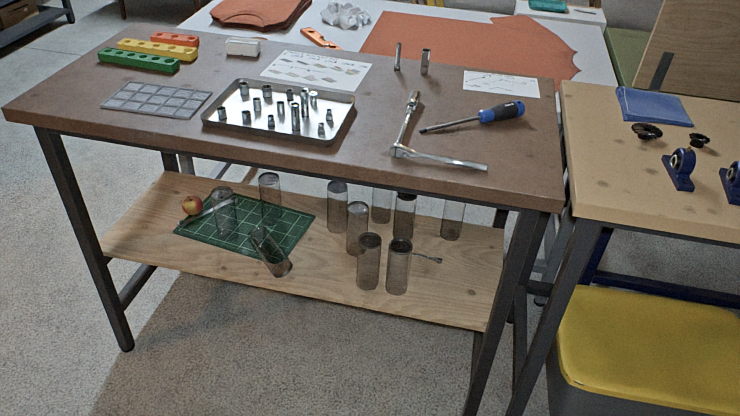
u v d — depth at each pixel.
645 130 1.222
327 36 1.856
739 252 2.302
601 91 1.396
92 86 1.295
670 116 1.290
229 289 2.014
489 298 1.473
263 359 1.786
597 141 1.202
